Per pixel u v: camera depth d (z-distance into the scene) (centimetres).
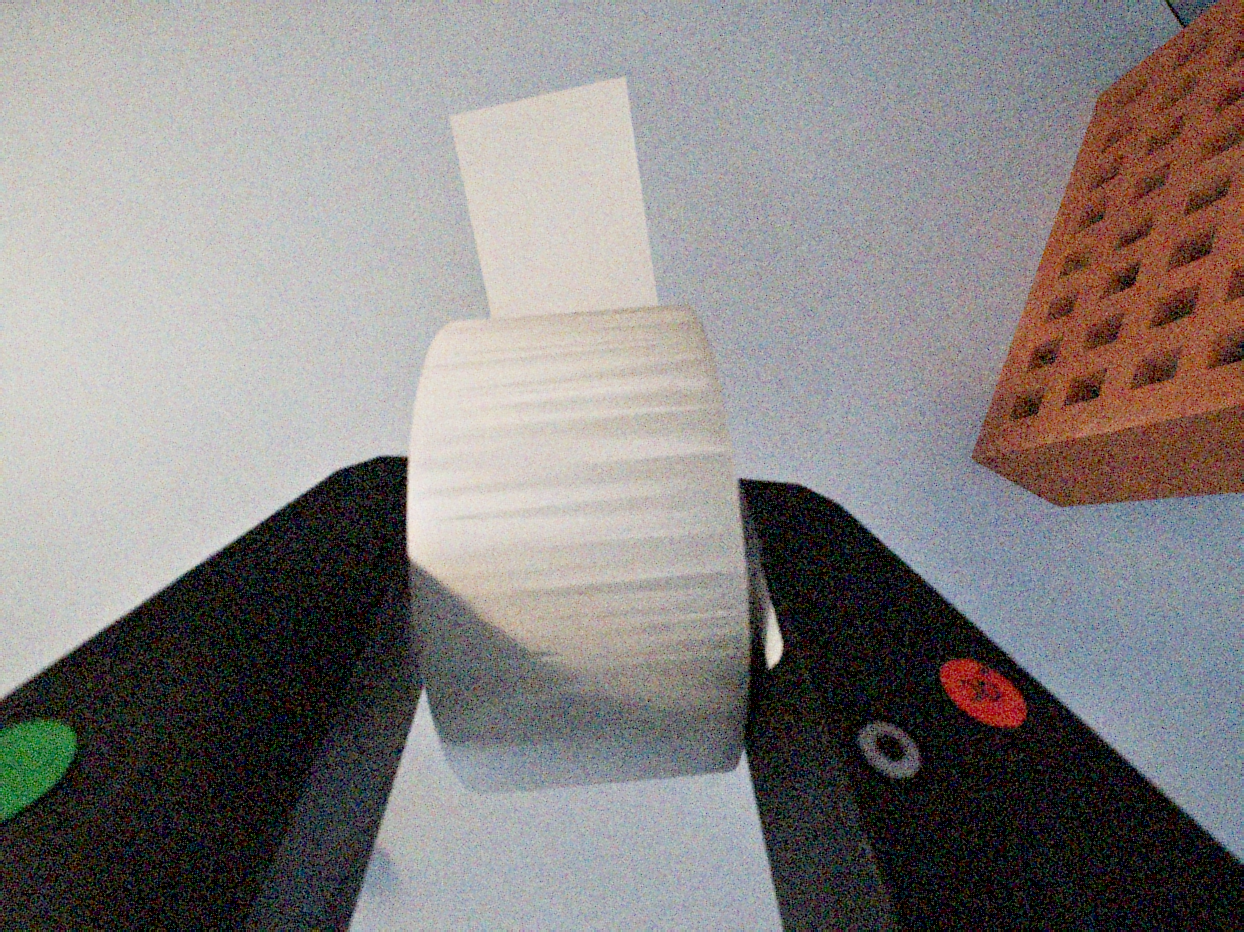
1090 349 23.0
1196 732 26.5
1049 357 25.6
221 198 21.6
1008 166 28.4
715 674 7.4
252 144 22.0
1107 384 20.9
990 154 28.3
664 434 7.5
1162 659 26.6
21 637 18.8
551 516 7.2
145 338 20.5
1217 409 16.9
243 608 6.2
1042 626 25.7
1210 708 26.8
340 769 5.5
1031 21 29.8
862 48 27.7
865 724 5.7
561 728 7.7
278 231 21.8
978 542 25.6
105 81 21.3
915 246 26.9
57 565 19.2
